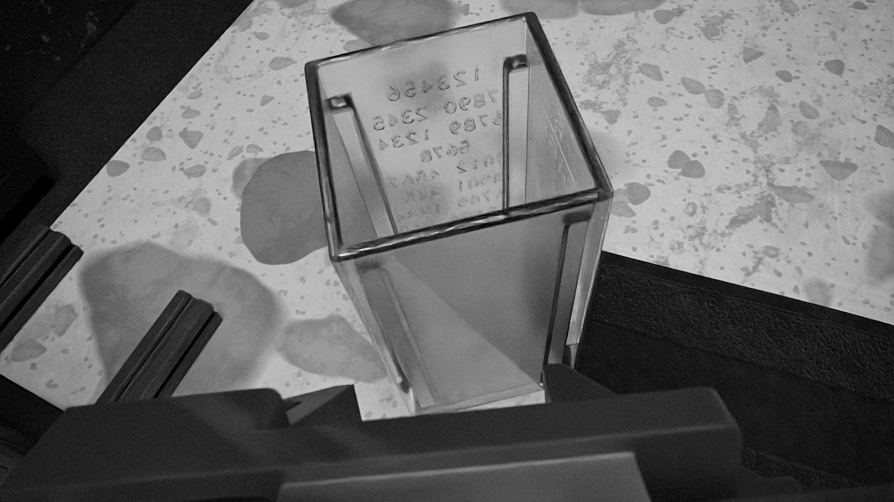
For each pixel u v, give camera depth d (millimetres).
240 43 427
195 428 79
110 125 1494
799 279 319
